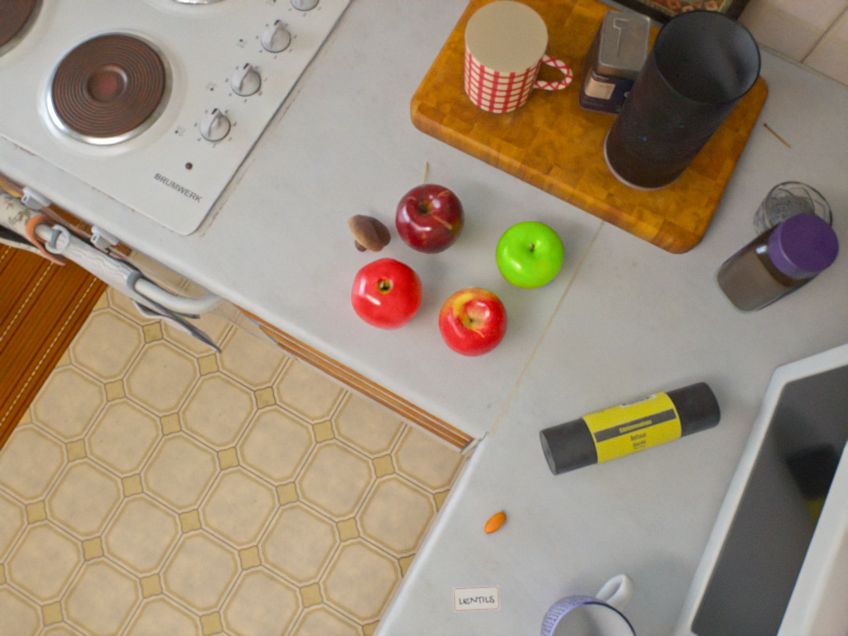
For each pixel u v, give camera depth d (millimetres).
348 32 934
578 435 756
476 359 829
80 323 1772
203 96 904
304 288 850
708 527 782
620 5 942
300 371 1745
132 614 1612
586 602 653
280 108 908
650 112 704
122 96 889
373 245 822
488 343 773
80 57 903
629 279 851
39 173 889
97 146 882
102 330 1772
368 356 830
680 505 788
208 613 1612
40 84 910
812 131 896
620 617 669
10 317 1777
